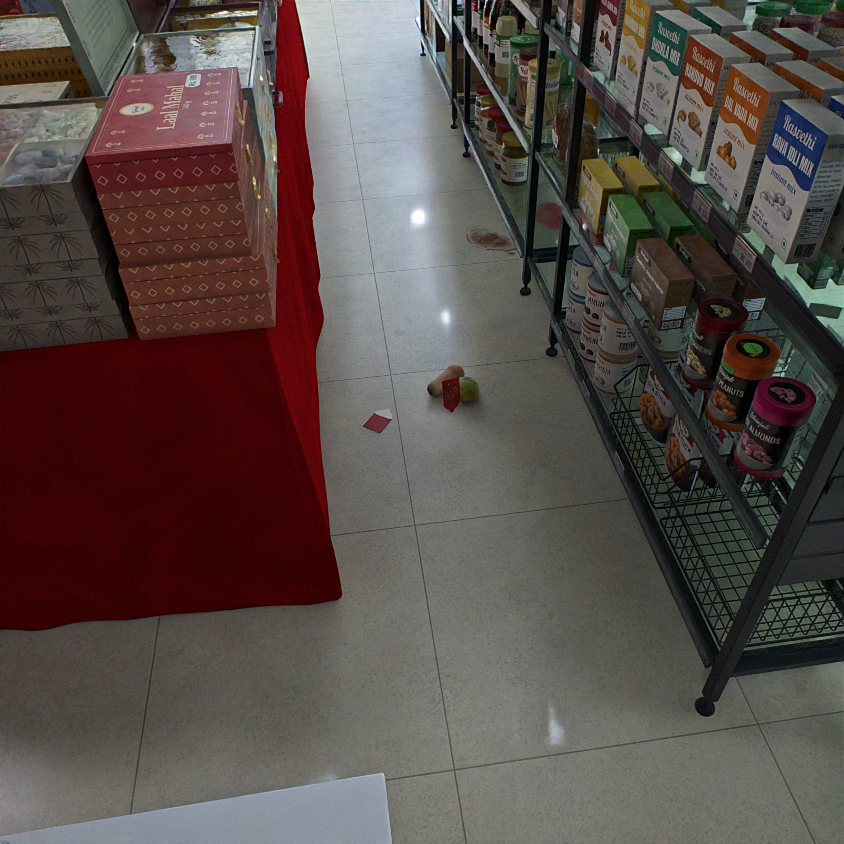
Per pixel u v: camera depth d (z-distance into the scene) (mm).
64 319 1186
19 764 1437
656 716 1470
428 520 1856
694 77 1259
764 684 1513
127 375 1238
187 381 1261
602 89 1617
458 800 1365
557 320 2212
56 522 1439
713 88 1205
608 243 1767
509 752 1427
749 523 1191
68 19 1236
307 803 614
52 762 1438
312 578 1610
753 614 1235
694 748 1422
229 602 1648
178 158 1047
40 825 1354
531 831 1323
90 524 1448
